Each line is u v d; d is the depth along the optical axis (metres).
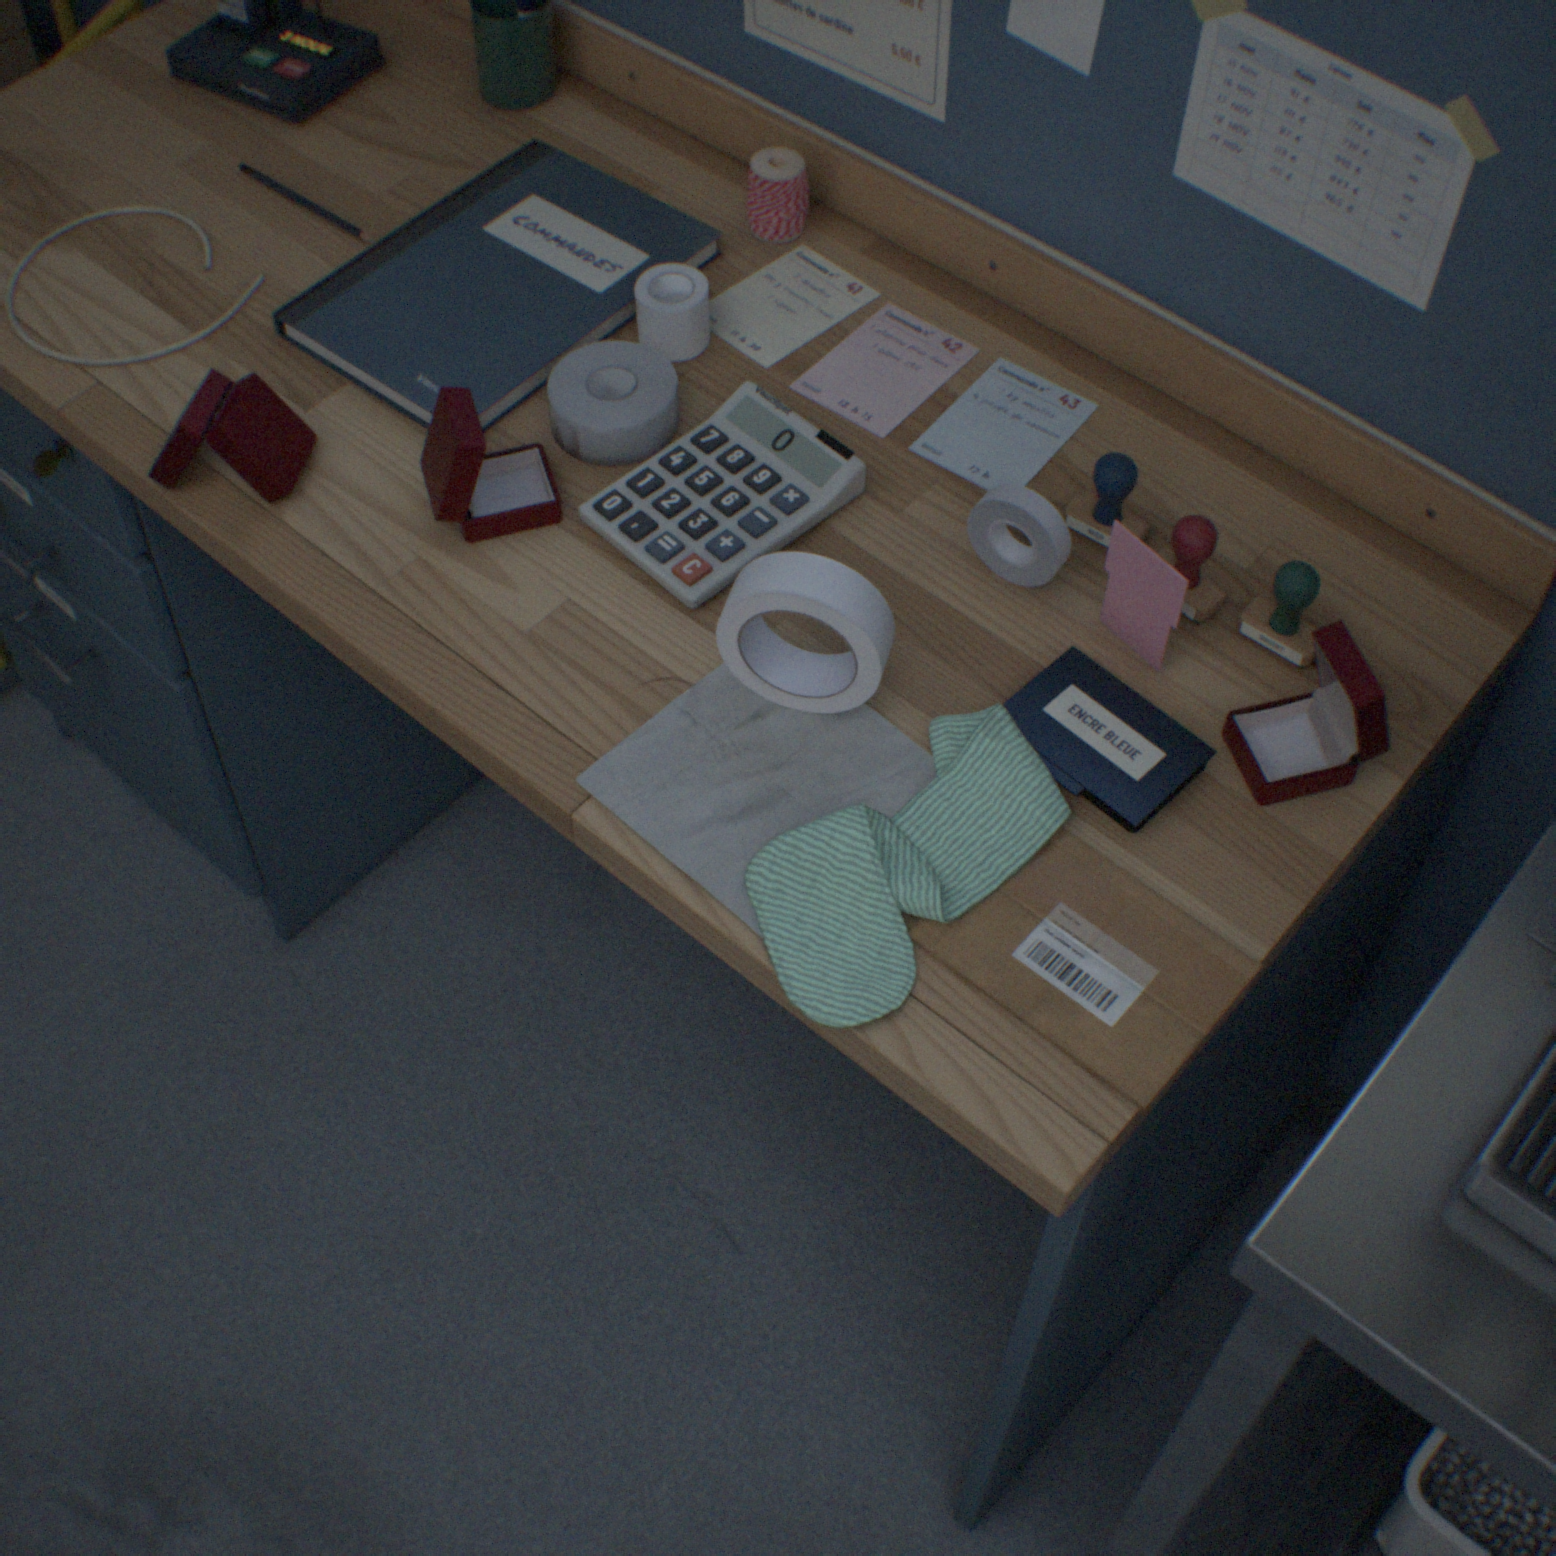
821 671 1.264
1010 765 1.213
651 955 2.093
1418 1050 1.033
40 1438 1.747
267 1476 1.737
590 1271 1.873
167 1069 1.993
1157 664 1.292
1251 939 1.170
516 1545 1.708
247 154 1.635
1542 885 1.100
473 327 1.460
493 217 1.544
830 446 1.372
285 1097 1.978
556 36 1.689
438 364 1.434
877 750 1.249
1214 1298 1.866
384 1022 2.035
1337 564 1.361
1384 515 1.381
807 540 1.361
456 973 2.074
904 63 1.451
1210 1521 1.518
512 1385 1.801
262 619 1.763
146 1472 1.733
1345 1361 1.602
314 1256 1.873
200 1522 1.707
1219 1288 1.873
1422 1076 1.024
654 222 1.542
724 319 1.502
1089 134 1.373
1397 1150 0.997
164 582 1.631
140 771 2.007
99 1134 1.944
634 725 1.259
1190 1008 1.135
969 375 1.470
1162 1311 1.858
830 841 1.167
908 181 1.521
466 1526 1.717
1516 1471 0.915
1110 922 1.170
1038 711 1.252
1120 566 1.271
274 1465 1.744
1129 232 1.407
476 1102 1.981
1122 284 1.445
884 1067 1.128
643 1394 1.799
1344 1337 0.952
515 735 1.253
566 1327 1.838
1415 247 1.237
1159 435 1.436
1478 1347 0.931
